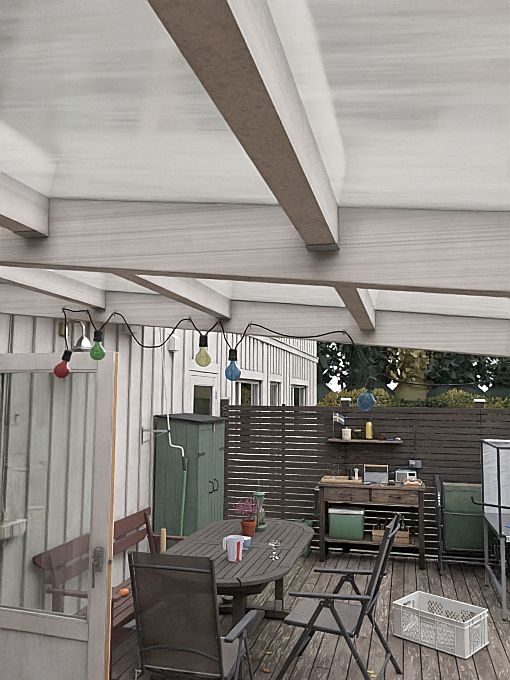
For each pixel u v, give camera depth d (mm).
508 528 5249
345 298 1358
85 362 3139
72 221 1024
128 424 5115
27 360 3257
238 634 3030
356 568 6428
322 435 7253
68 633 3023
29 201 981
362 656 4248
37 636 3092
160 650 3088
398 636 4600
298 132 566
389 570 6365
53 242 1029
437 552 6808
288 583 5892
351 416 7190
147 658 3125
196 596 2963
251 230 942
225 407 7589
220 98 450
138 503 5285
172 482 5501
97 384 3104
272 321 2071
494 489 5953
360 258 895
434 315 1939
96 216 1013
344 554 6997
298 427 7335
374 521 7009
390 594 5679
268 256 931
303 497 7240
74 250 1018
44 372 3221
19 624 3119
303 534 4769
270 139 521
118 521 4778
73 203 1027
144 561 2999
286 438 7359
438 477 6881
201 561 2920
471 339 1904
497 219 852
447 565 6574
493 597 5531
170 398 6066
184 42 379
